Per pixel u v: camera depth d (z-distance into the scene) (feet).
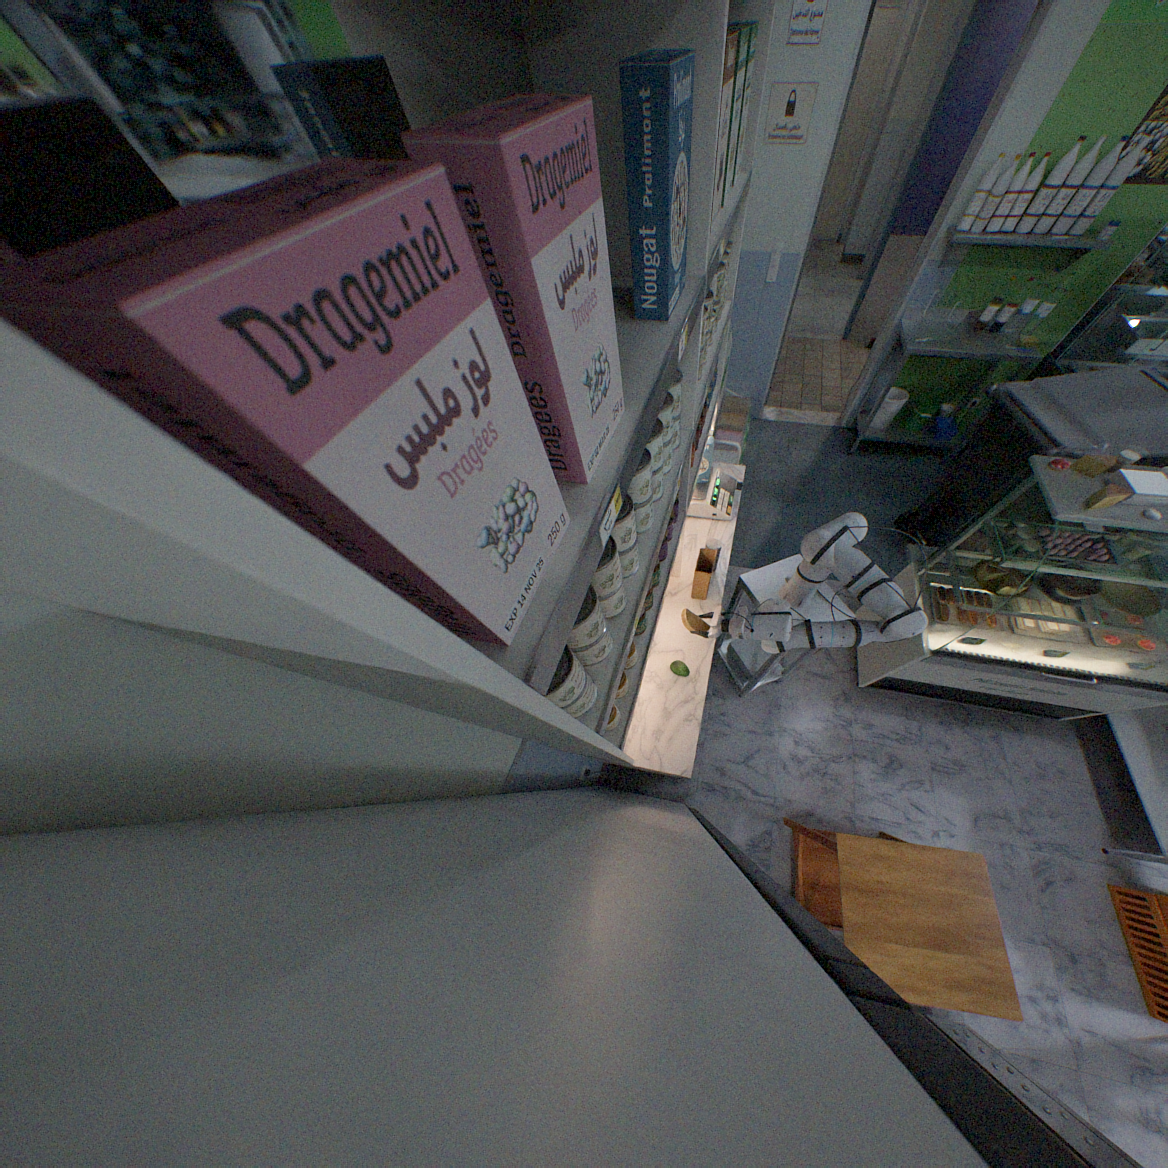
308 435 0.361
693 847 1.940
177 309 0.264
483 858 1.019
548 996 0.493
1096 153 6.040
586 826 1.892
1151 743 5.811
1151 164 6.201
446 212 0.459
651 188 1.309
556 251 0.707
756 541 9.064
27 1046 0.296
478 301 0.540
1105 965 5.061
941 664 5.221
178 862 0.643
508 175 0.549
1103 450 5.124
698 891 1.139
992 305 7.864
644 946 0.696
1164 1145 4.271
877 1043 0.543
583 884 0.978
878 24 14.281
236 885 0.607
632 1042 0.441
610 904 0.874
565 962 0.584
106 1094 0.275
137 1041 0.319
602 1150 0.309
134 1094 0.278
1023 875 5.586
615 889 0.992
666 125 1.177
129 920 0.469
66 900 0.482
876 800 6.131
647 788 6.275
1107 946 5.161
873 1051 0.522
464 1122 0.309
